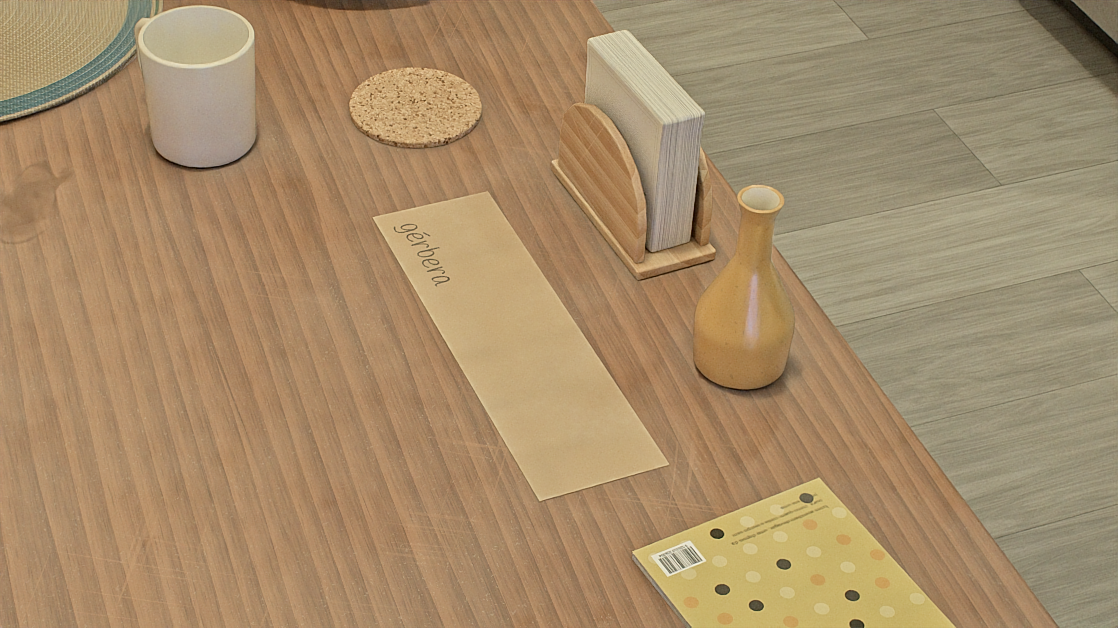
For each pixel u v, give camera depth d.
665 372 1.348
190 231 1.438
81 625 1.162
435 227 1.453
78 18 1.625
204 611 1.174
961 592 1.212
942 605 1.204
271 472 1.261
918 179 2.797
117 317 1.365
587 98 1.454
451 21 1.660
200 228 1.441
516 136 1.542
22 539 1.210
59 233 1.429
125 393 1.309
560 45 1.640
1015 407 2.455
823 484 1.267
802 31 3.069
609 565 1.216
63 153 1.500
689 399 1.329
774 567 1.212
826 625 1.180
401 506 1.244
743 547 1.224
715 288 1.314
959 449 2.395
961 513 1.262
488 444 1.289
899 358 2.513
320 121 1.546
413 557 1.213
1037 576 2.247
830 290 2.607
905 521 1.255
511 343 1.362
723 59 3.001
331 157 1.512
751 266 1.292
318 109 1.557
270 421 1.296
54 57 1.579
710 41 3.036
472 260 1.427
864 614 1.188
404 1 1.679
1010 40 3.076
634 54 1.415
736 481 1.274
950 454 2.388
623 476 1.272
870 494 1.271
